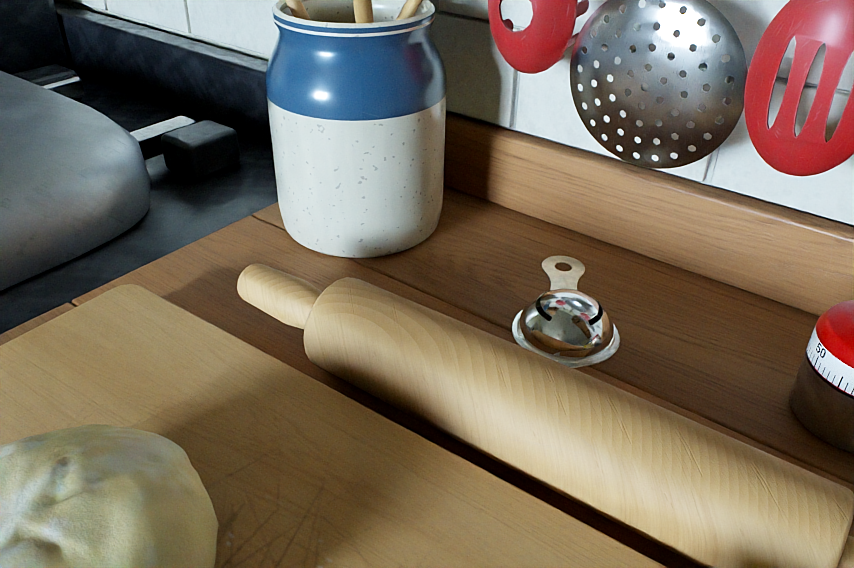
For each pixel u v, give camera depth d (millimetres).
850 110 344
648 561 287
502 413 326
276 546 290
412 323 362
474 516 304
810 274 455
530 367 334
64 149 513
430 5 475
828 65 338
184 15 745
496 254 524
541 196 556
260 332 443
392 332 361
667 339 443
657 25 456
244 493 312
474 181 591
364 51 443
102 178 516
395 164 478
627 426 305
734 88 384
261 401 360
